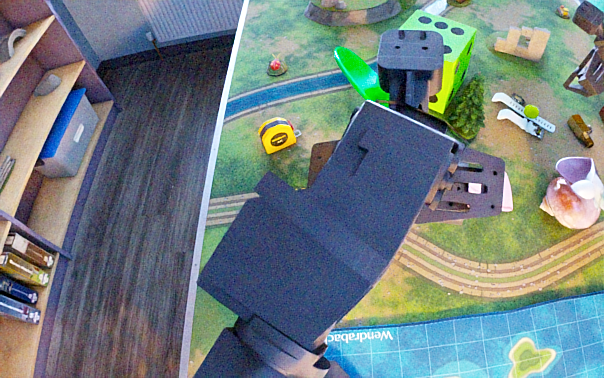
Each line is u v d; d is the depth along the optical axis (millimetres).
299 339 132
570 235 588
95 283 1689
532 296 548
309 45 978
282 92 891
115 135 2234
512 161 693
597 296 515
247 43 1028
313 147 288
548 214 619
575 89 532
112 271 1712
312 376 133
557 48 853
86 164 1966
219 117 878
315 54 952
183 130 2143
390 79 242
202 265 681
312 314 134
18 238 1417
